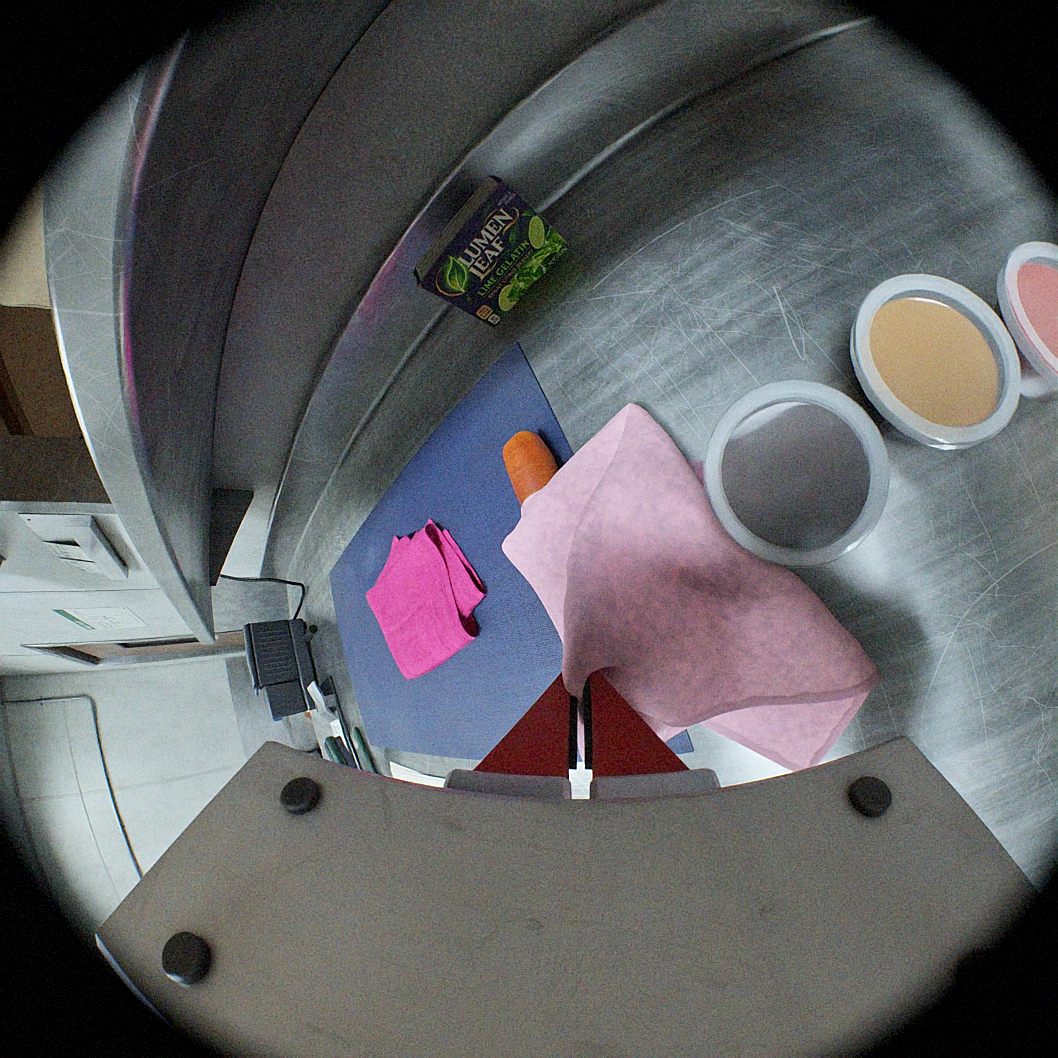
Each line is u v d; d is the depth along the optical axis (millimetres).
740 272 119
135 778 946
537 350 200
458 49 76
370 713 373
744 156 102
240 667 1991
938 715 66
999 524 56
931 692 70
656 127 132
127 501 76
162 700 1378
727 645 108
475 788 54
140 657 1191
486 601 223
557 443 187
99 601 456
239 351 233
